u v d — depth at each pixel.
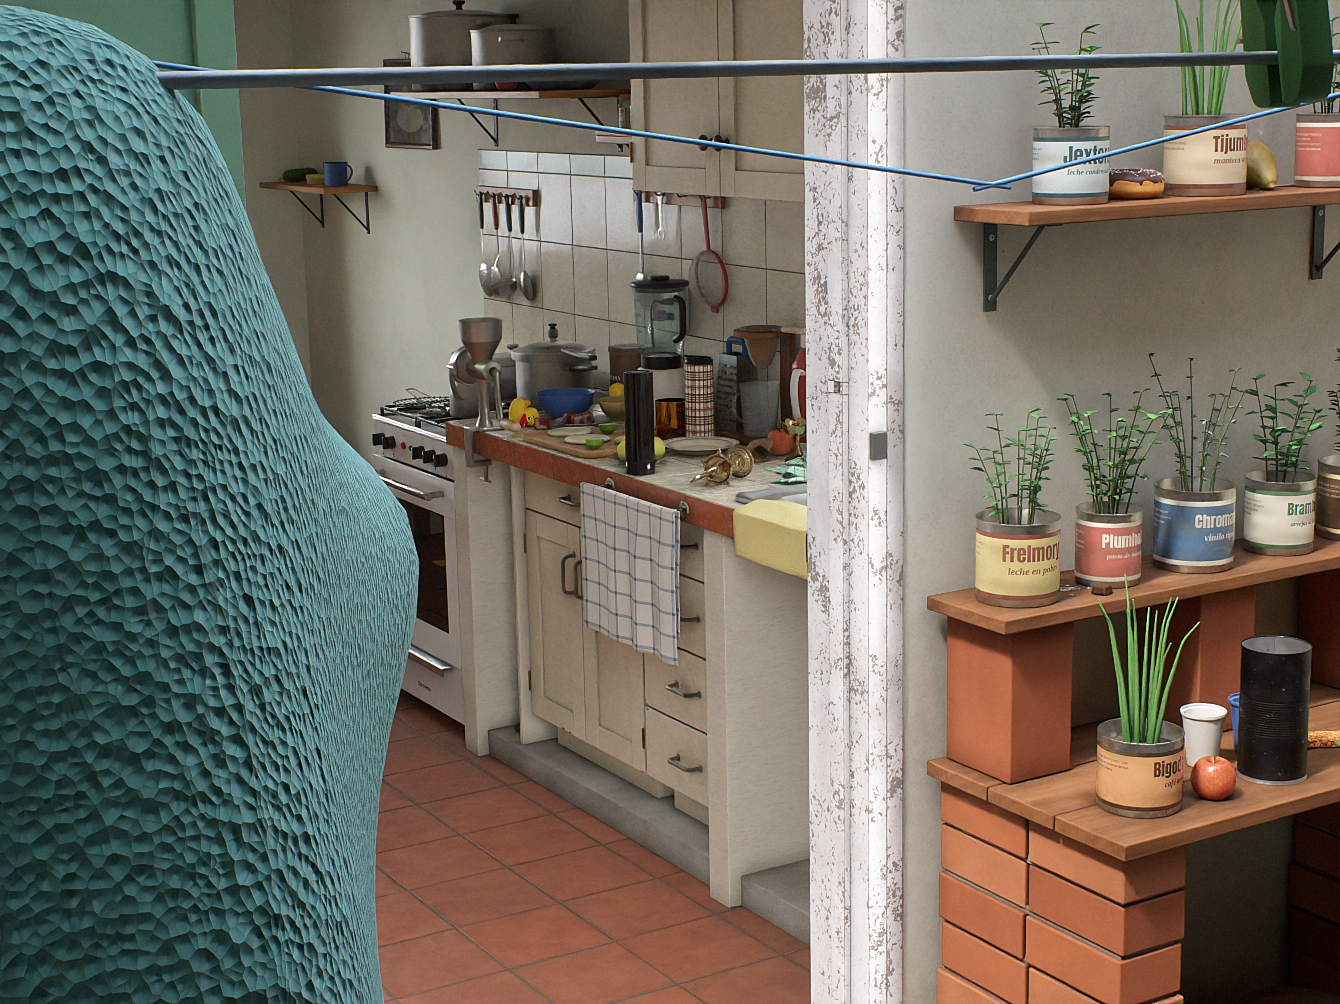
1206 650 3.225
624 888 4.622
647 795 5.008
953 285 3.063
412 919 4.477
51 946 0.278
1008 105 3.061
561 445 4.933
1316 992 3.512
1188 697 3.251
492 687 5.527
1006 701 3.037
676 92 4.824
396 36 6.837
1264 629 3.533
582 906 4.527
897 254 2.995
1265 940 3.666
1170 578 3.194
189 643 0.290
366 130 7.144
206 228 0.311
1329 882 3.562
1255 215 3.361
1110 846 2.834
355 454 0.442
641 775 5.047
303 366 7.860
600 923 4.434
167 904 0.284
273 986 0.292
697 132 4.767
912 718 3.158
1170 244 3.275
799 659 4.486
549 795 5.229
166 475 0.291
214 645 0.293
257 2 7.539
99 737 0.282
